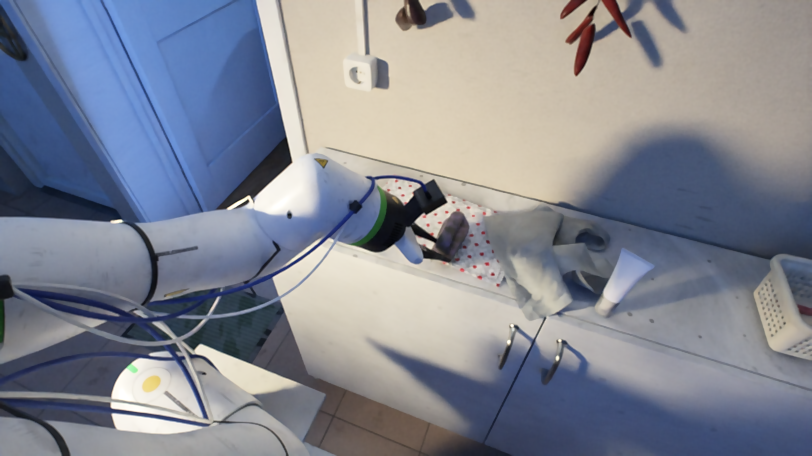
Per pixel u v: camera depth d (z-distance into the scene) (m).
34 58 1.355
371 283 0.925
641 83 0.752
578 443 1.103
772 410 0.733
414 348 1.066
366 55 0.907
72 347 1.658
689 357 0.731
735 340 0.752
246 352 1.647
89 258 0.368
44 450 0.225
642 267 0.679
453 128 0.962
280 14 0.916
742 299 0.814
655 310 0.794
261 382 0.806
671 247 0.905
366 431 1.459
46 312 0.333
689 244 0.912
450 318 0.906
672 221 0.922
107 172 1.707
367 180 0.607
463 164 1.023
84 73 1.436
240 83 2.151
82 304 0.360
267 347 1.672
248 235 0.544
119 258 0.394
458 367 1.050
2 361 0.328
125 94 1.599
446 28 0.811
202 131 1.986
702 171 0.821
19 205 2.212
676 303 0.806
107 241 0.392
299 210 0.532
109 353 0.443
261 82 2.311
